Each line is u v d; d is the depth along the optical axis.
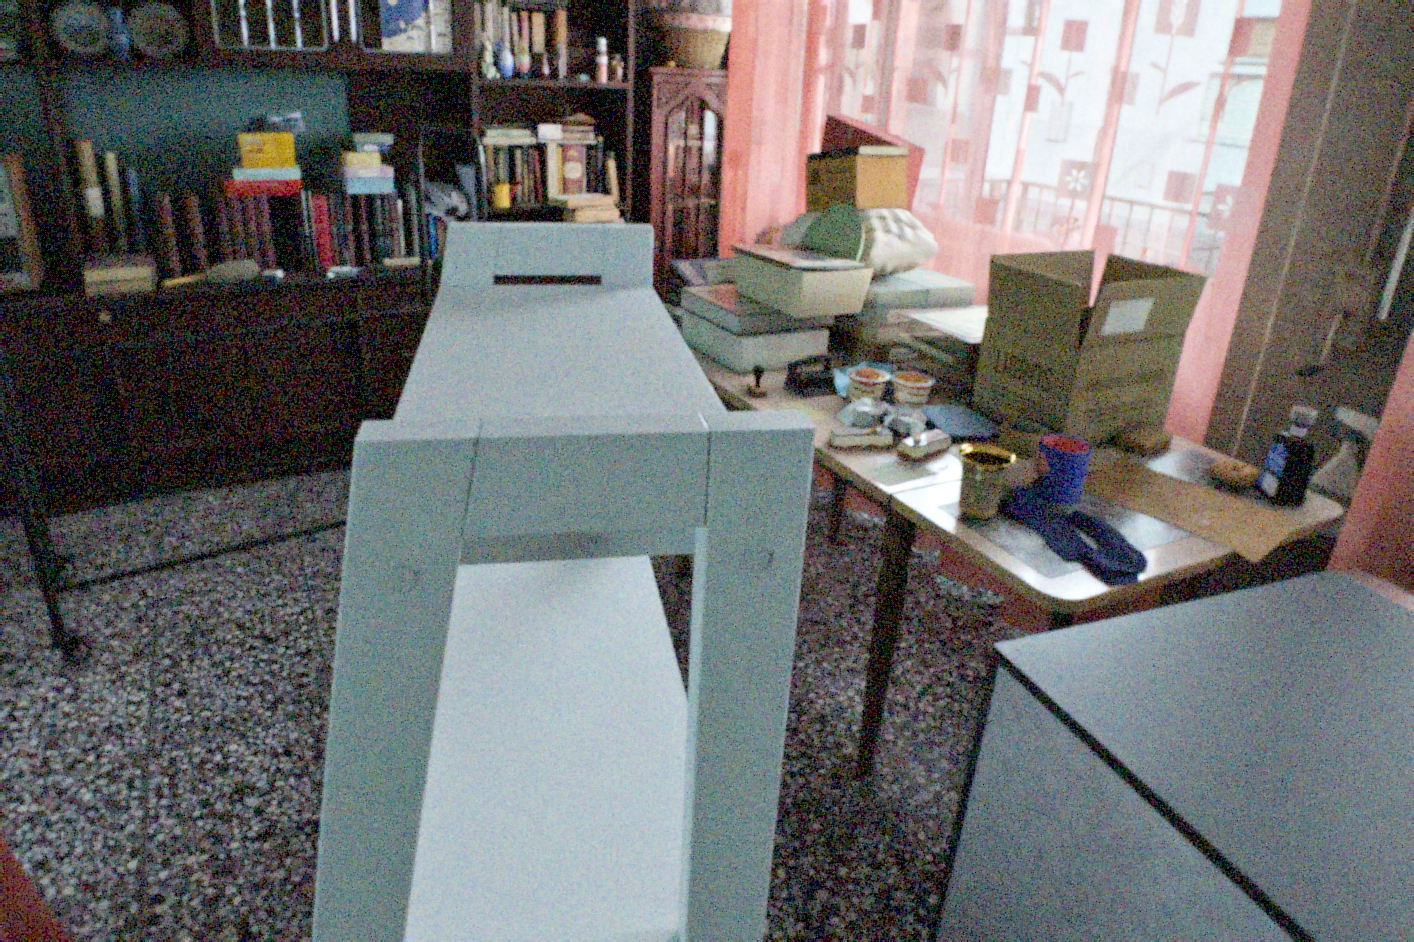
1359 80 1.742
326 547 2.828
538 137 3.455
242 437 3.121
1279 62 1.711
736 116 3.545
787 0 3.236
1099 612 2.299
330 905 0.493
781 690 0.491
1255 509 1.613
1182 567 1.412
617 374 0.689
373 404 3.285
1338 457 1.825
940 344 2.187
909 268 2.377
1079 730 0.857
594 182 3.633
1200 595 2.247
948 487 1.644
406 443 0.396
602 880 0.641
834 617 2.600
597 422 0.426
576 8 3.516
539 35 3.363
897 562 1.789
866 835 1.846
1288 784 0.786
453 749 0.757
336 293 3.092
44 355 1.963
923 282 2.400
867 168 2.317
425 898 0.618
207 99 3.070
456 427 0.412
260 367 3.064
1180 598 2.301
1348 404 1.863
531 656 0.884
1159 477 1.731
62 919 1.546
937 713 2.220
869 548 2.993
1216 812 0.752
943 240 2.580
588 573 1.034
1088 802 0.855
